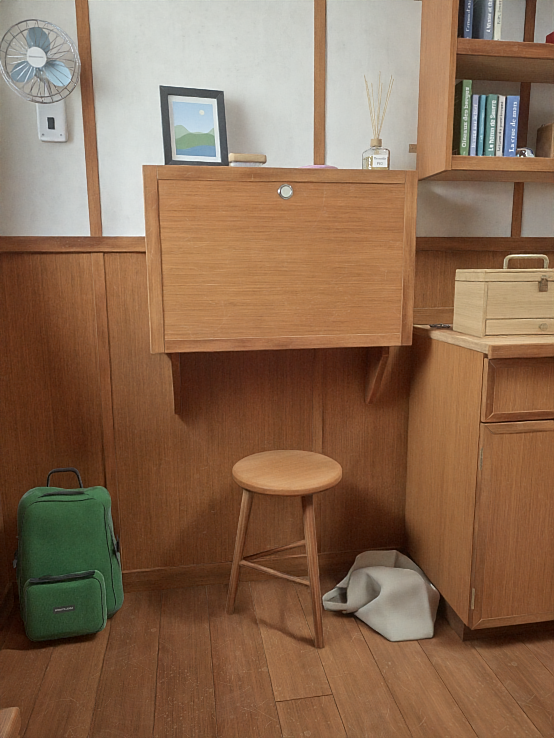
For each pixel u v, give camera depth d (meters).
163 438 1.659
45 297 1.537
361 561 1.644
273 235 1.422
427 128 1.553
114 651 1.453
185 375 1.637
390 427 1.771
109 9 1.440
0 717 0.450
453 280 1.720
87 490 1.517
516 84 1.645
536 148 1.639
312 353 1.687
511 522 1.377
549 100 1.670
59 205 1.502
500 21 1.449
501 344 1.265
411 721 1.222
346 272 1.469
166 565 1.730
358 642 1.481
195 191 1.373
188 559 1.738
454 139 1.517
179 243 1.388
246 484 1.431
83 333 1.570
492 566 1.391
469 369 1.371
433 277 1.707
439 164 1.489
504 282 1.359
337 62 1.553
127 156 1.508
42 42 1.338
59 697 1.299
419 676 1.356
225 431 1.686
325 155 1.592
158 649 1.462
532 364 1.310
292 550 1.790
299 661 1.411
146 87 1.486
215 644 1.477
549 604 1.439
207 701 1.283
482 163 1.475
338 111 1.577
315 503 1.769
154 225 1.368
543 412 1.337
